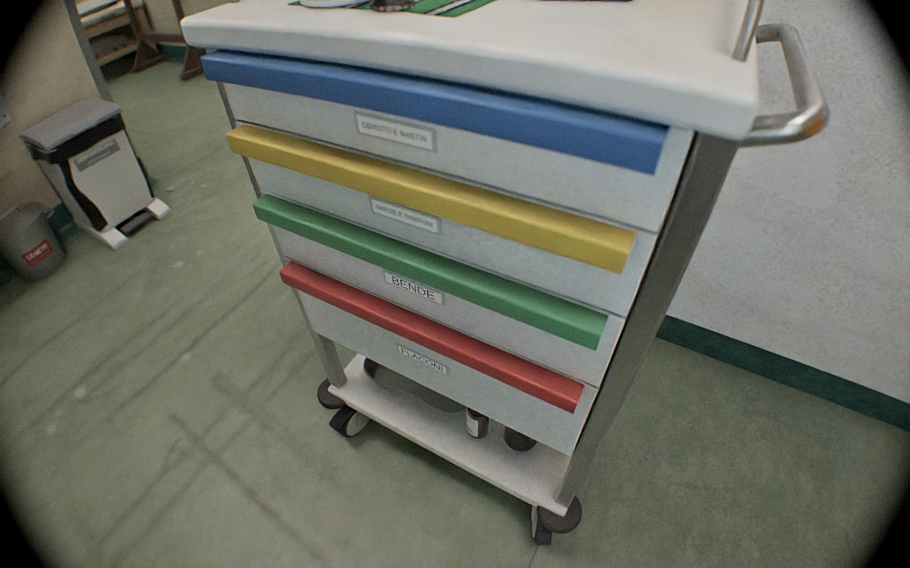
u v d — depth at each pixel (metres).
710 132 0.247
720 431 0.985
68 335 1.234
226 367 1.150
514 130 0.295
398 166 0.402
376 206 0.456
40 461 0.935
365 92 0.337
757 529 0.821
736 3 0.415
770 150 0.758
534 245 0.350
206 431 1.015
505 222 0.350
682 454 0.951
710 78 0.239
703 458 0.941
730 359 1.108
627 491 0.899
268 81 0.382
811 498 0.853
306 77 0.357
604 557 0.808
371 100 0.339
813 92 0.285
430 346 0.534
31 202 1.405
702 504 0.868
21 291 1.382
